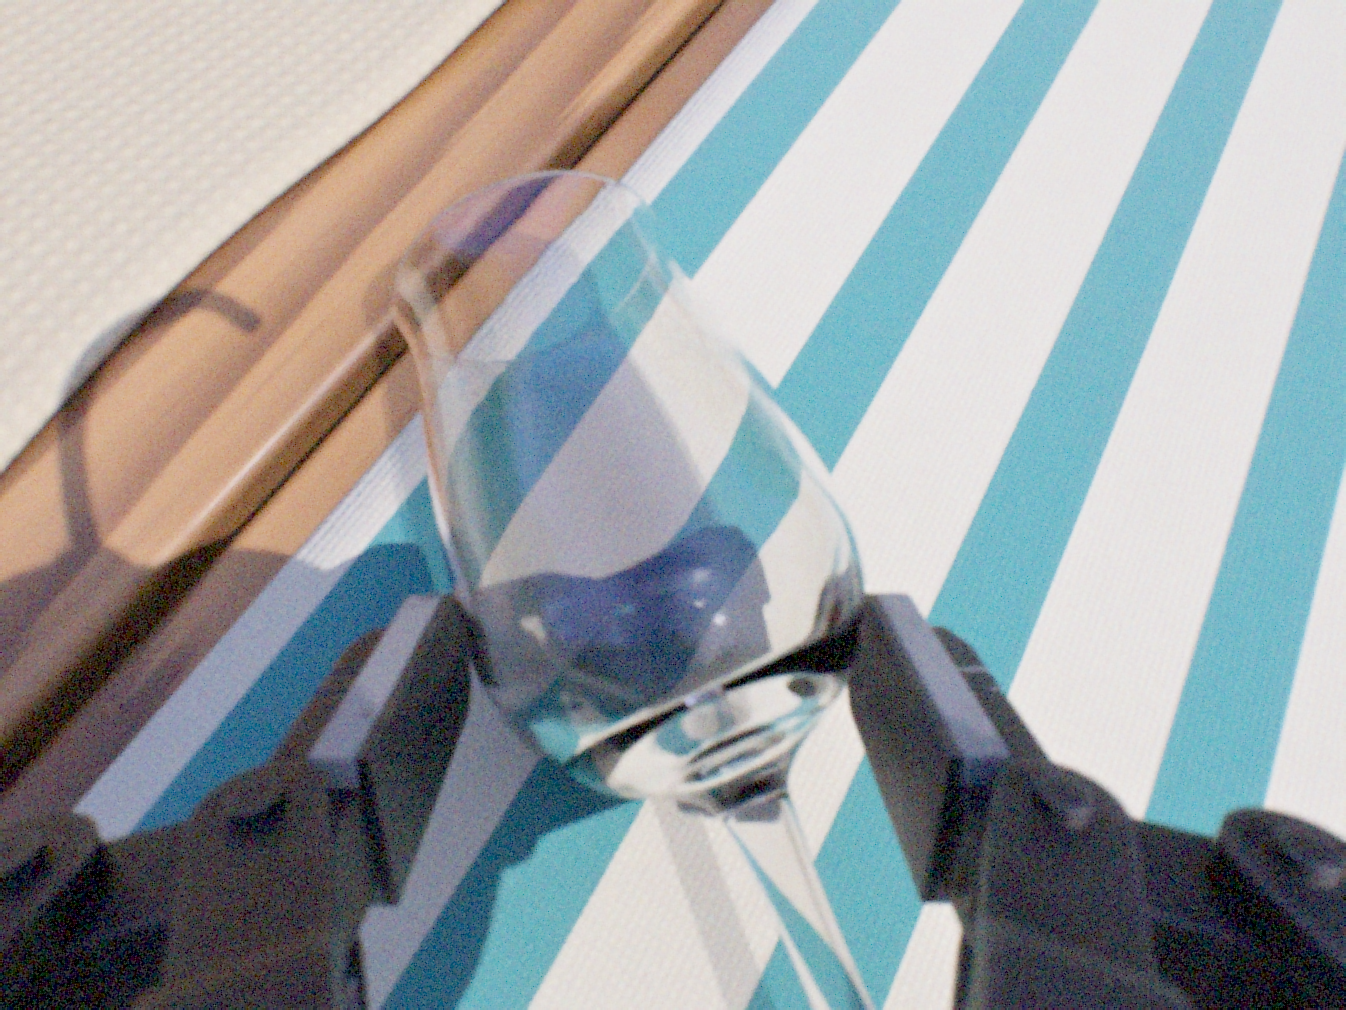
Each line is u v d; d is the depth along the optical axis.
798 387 0.160
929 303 0.172
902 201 0.183
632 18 0.201
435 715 0.098
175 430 0.145
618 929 0.119
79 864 0.063
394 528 0.140
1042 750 0.082
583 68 0.192
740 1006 0.117
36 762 0.122
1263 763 0.138
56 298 0.150
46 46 0.176
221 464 0.143
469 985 0.114
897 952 0.121
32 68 0.173
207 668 0.128
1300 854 0.062
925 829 0.083
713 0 0.217
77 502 0.138
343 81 0.178
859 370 0.163
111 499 0.139
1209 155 0.200
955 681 0.088
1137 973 0.050
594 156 0.181
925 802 0.083
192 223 0.159
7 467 0.138
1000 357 0.168
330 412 0.157
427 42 0.184
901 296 0.172
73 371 0.144
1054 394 0.166
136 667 0.128
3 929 0.057
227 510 0.143
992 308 0.173
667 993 0.116
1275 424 0.168
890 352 0.166
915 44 0.205
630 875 0.122
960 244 0.180
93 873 0.064
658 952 0.118
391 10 0.188
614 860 0.123
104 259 0.154
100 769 0.122
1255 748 0.139
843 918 0.123
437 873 0.119
